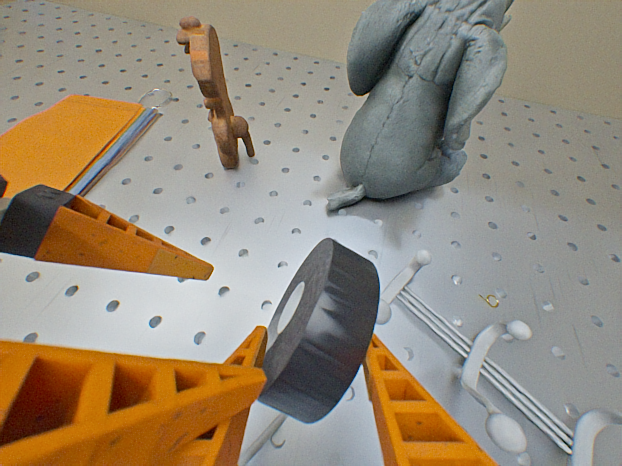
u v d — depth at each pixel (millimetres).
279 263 293
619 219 354
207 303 260
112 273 272
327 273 96
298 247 302
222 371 64
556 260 311
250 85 497
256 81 502
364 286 100
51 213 93
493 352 249
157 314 252
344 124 440
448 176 331
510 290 286
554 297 285
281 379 86
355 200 319
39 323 241
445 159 326
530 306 277
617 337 264
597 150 438
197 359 232
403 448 62
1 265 270
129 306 254
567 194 375
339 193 314
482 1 204
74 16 619
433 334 255
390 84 256
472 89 202
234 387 61
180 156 375
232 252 293
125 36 576
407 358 253
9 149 343
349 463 199
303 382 86
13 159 335
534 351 252
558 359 249
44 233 93
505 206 356
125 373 50
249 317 255
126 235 108
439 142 316
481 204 355
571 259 313
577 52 437
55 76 472
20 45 528
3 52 508
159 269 118
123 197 328
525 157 417
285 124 431
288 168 374
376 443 206
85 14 629
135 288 265
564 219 353
